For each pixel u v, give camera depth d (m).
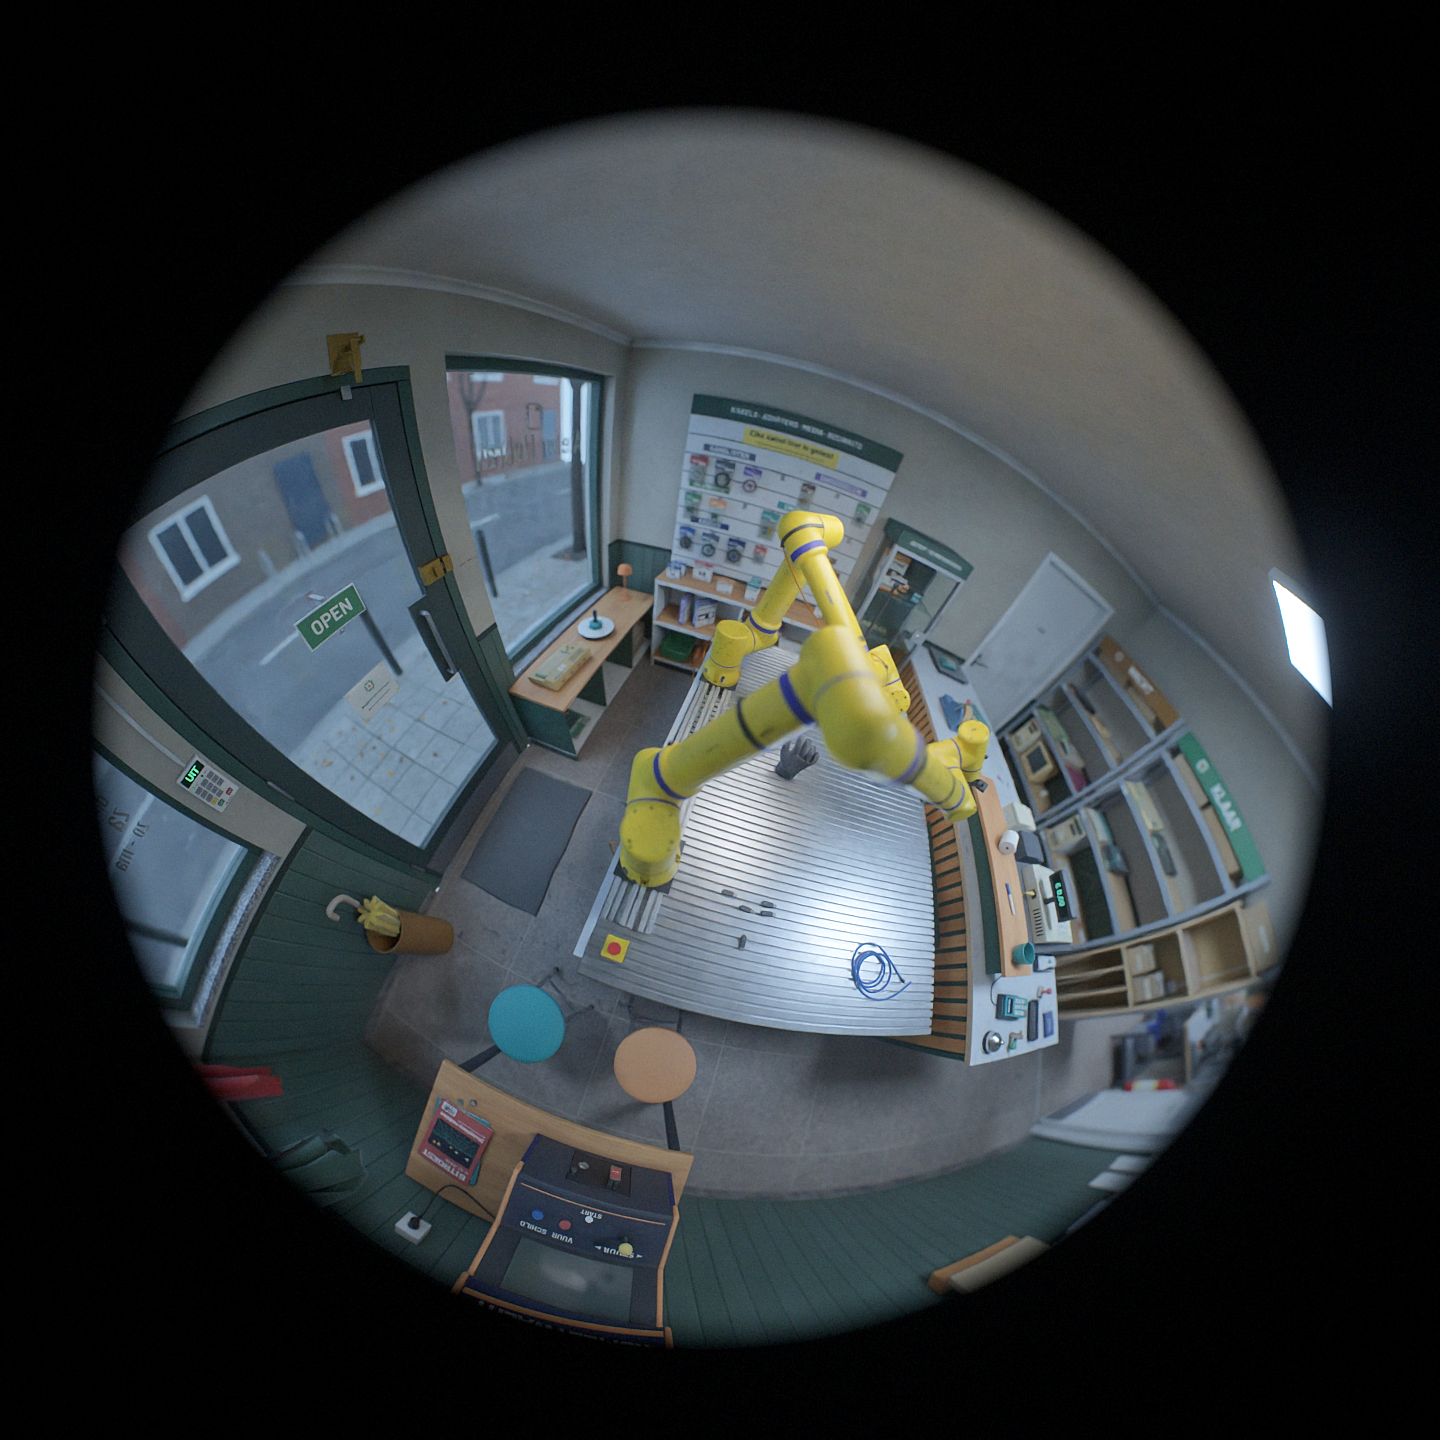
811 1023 0.730
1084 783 1.593
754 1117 0.905
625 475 1.839
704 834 1.099
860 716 0.423
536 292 0.450
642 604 2.400
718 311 0.666
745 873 1.032
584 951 0.772
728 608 2.493
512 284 0.363
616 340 1.014
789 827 1.175
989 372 0.442
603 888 0.904
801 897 1.005
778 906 0.963
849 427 1.302
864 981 0.828
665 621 2.400
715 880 0.989
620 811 1.888
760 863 1.053
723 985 0.777
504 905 1.379
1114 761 1.235
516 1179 0.248
